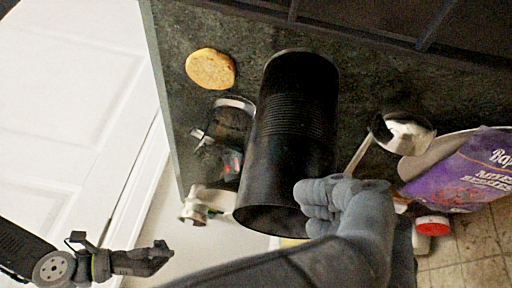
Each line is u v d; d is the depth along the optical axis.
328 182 0.104
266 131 0.311
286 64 0.354
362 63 0.369
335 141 0.326
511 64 0.340
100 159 0.997
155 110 1.125
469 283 0.598
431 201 0.520
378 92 0.405
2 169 0.936
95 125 1.059
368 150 0.525
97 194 0.939
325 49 0.360
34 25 1.247
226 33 0.365
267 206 0.357
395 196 0.582
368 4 0.313
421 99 0.403
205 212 0.762
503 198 0.566
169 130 0.591
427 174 0.482
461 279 0.620
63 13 1.304
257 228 0.339
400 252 0.083
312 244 0.060
